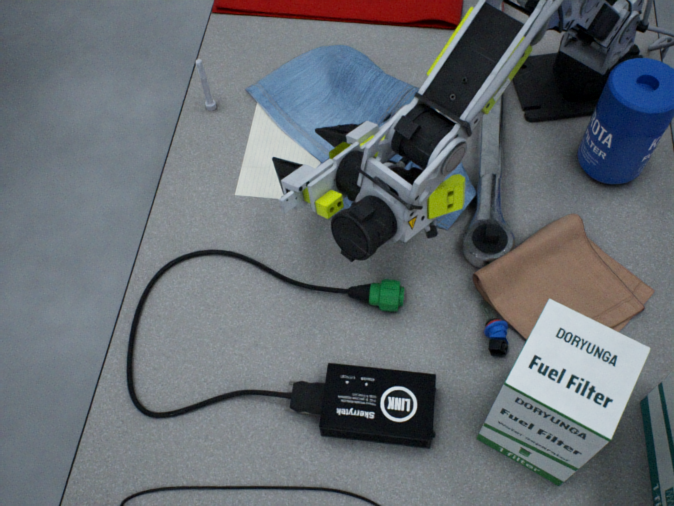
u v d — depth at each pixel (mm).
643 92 888
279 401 882
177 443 860
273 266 978
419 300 944
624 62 915
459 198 840
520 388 672
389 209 797
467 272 962
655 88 907
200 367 908
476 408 868
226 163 1071
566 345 692
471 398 874
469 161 1055
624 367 679
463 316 930
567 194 1019
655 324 914
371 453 845
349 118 1094
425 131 758
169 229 1015
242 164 1069
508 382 676
